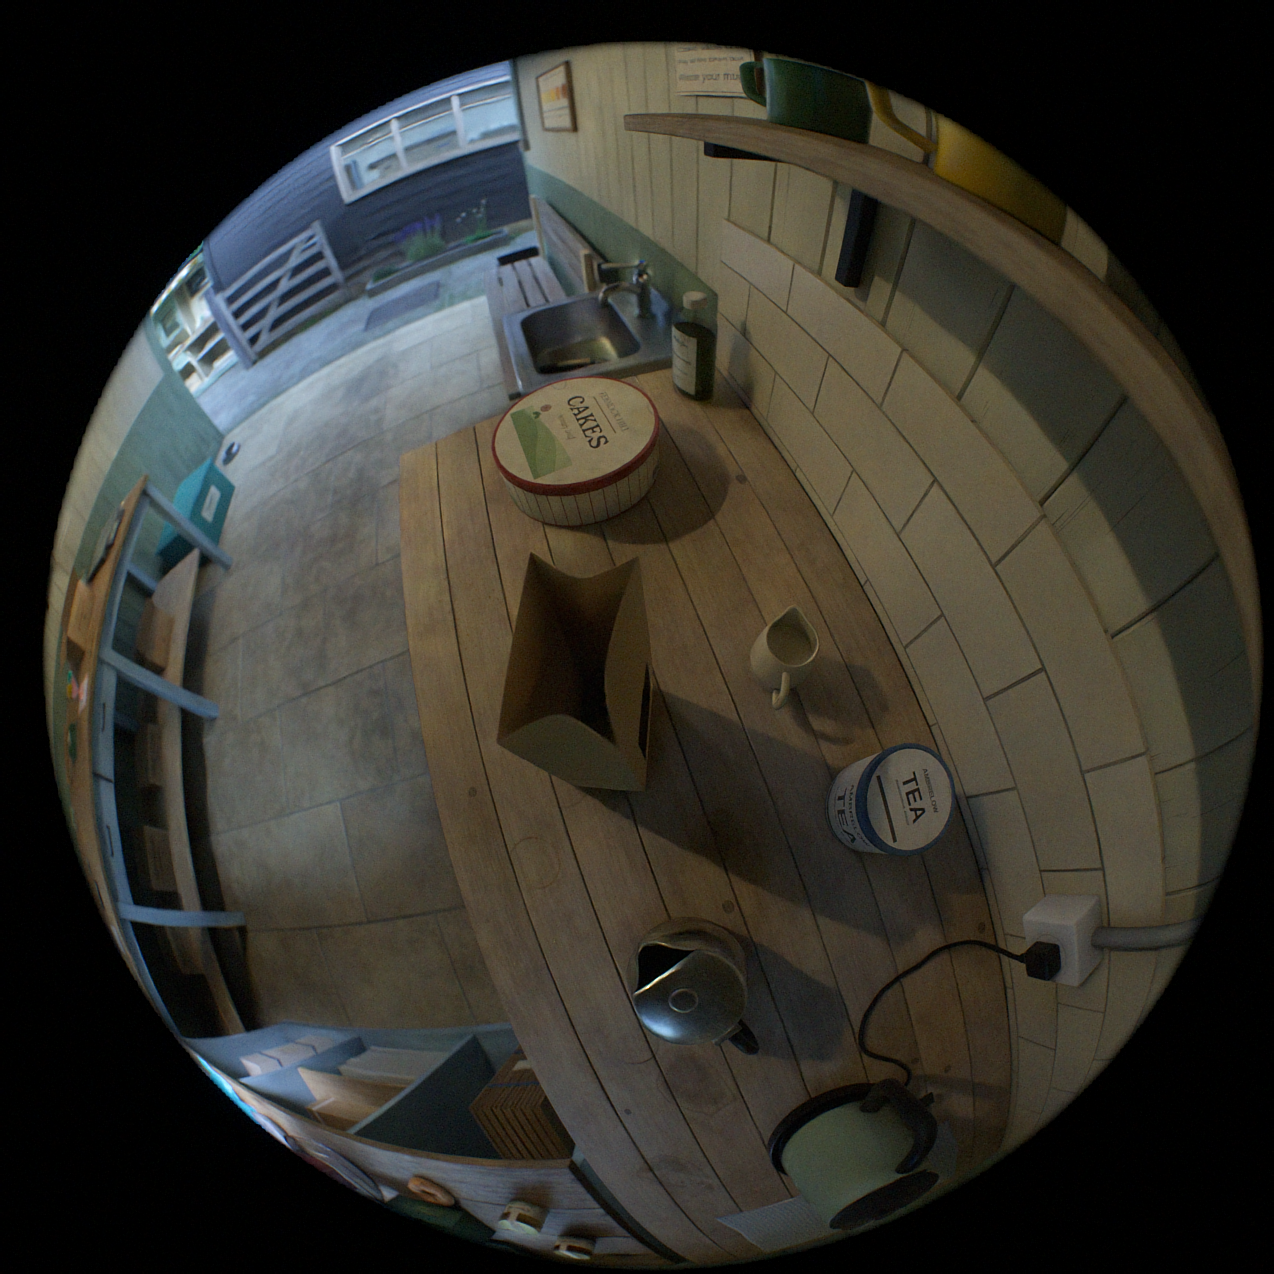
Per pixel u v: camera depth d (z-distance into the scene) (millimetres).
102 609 727
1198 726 134
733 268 514
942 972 394
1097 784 244
